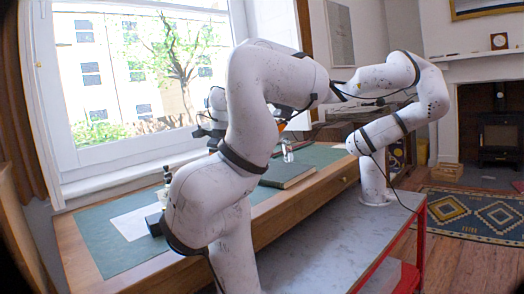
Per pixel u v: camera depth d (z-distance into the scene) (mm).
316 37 2032
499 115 2283
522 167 2313
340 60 2282
